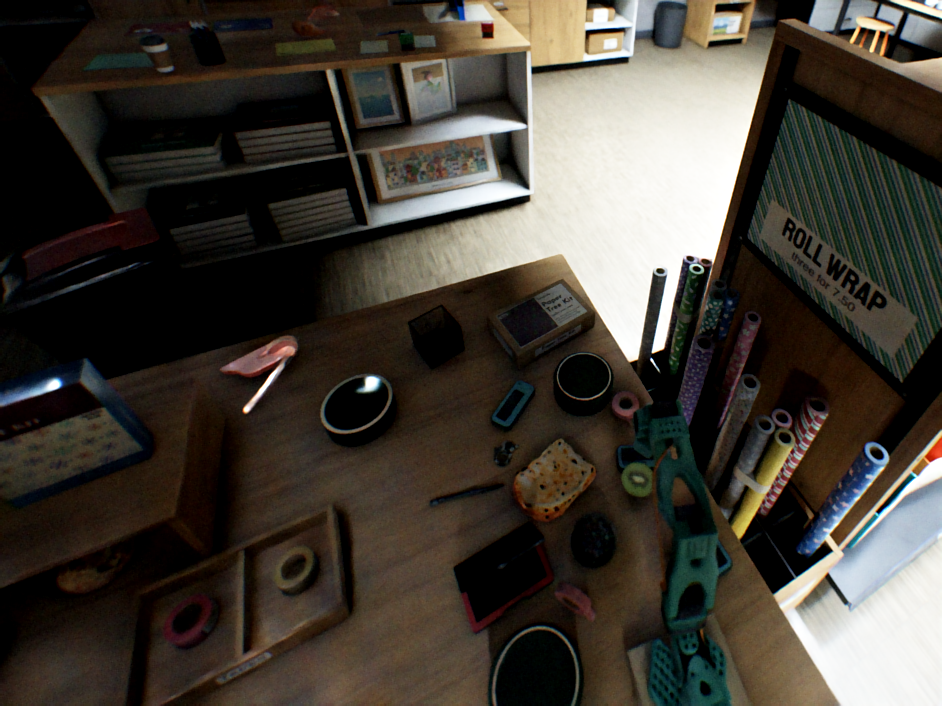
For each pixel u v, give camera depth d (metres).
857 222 0.921
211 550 0.748
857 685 1.258
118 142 1.844
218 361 1.006
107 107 1.900
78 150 1.671
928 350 0.848
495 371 1.040
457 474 0.870
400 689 0.651
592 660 0.689
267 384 0.952
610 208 2.778
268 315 2.011
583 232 2.592
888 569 1.320
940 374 0.847
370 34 2.126
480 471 0.878
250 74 1.765
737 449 1.391
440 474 0.868
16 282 1.463
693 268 1.253
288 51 1.902
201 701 0.628
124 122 1.950
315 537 0.771
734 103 4.059
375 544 0.777
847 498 0.958
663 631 0.721
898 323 0.891
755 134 1.116
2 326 1.871
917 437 0.912
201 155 1.881
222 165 1.933
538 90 3.946
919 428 0.904
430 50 2.037
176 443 0.749
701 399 1.408
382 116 2.296
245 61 1.805
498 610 0.714
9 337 1.837
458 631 0.702
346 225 2.319
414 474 0.865
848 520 1.123
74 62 1.685
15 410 0.596
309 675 0.654
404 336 1.091
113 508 0.675
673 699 0.639
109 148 1.809
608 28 4.464
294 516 0.799
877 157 0.855
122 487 0.696
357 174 2.169
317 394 0.967
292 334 1.071
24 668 0.638
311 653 0.671
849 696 1.240
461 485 0.857
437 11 2.448
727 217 1.274
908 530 1.402
